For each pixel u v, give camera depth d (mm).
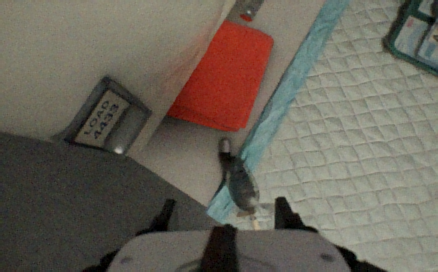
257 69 407
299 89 419
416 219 379
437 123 395
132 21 178
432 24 413
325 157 402
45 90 167
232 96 405
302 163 403
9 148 1419
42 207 1360
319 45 426
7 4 122
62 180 1370
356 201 390
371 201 388
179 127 429
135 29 186
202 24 233
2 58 134
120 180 1345
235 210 402
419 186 385
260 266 113
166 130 430
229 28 409
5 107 150
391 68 412
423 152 391
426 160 389
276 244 128
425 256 372
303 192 398
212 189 411
